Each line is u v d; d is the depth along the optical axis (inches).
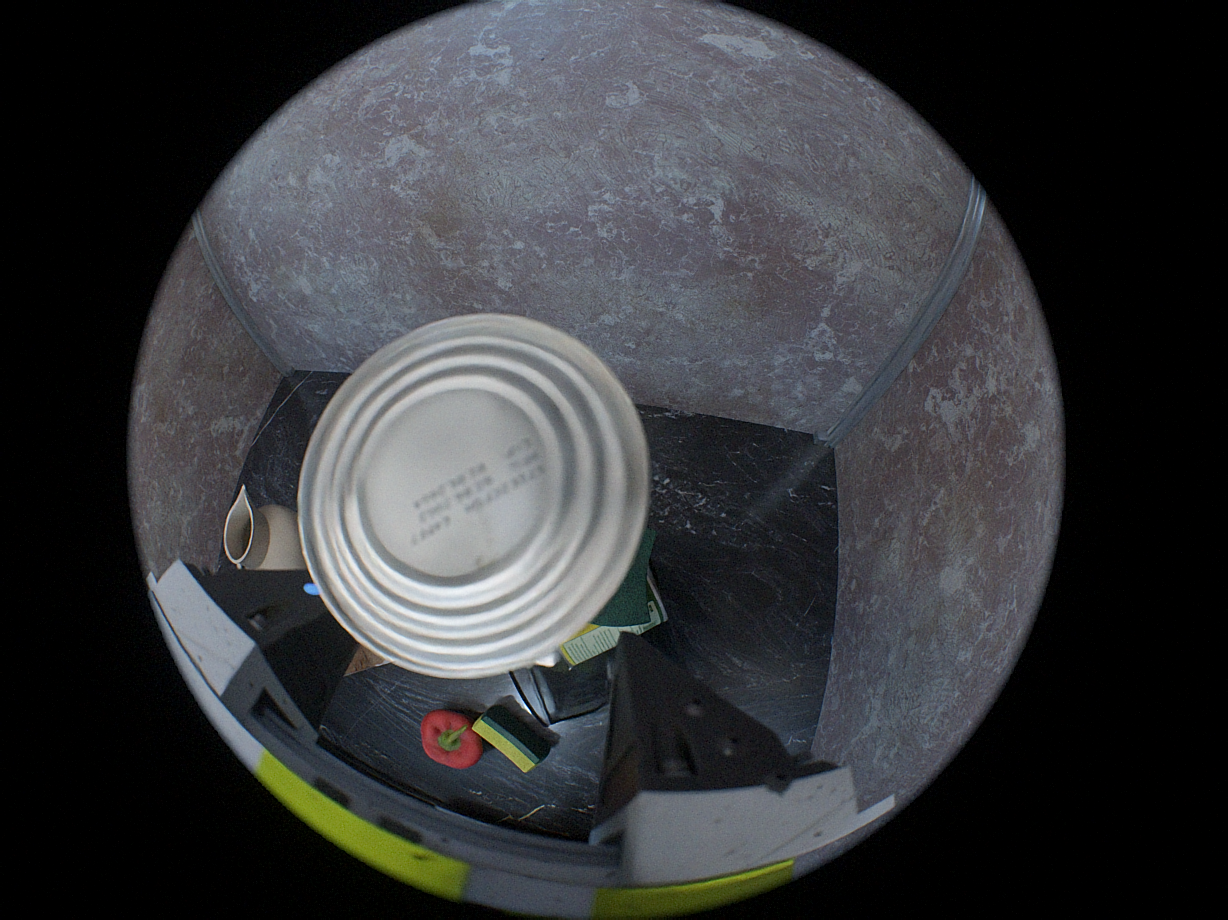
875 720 9.86
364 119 7.78
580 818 12.92
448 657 2.33
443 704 15.95
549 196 11.94
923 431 12.32
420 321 19.48
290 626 2.16
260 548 13.83
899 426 14.38
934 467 11.28
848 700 12.79
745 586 18.40
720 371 19.15
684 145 9.19
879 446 16.16
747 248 12.36
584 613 2.48
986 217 4.25
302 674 2.21
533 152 10.22
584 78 7.27
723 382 19.88
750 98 6.76
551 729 15.51
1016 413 5.79
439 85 7.12
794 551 19.02
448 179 11.33
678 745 2.27
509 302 17.44
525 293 16.77
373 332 20.82
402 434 2.99
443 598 2.49
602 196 11.68
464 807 12.93
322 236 13.59
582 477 2.83
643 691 2.91
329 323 20.28
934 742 4.86
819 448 21.68
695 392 21.20
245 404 21.97
